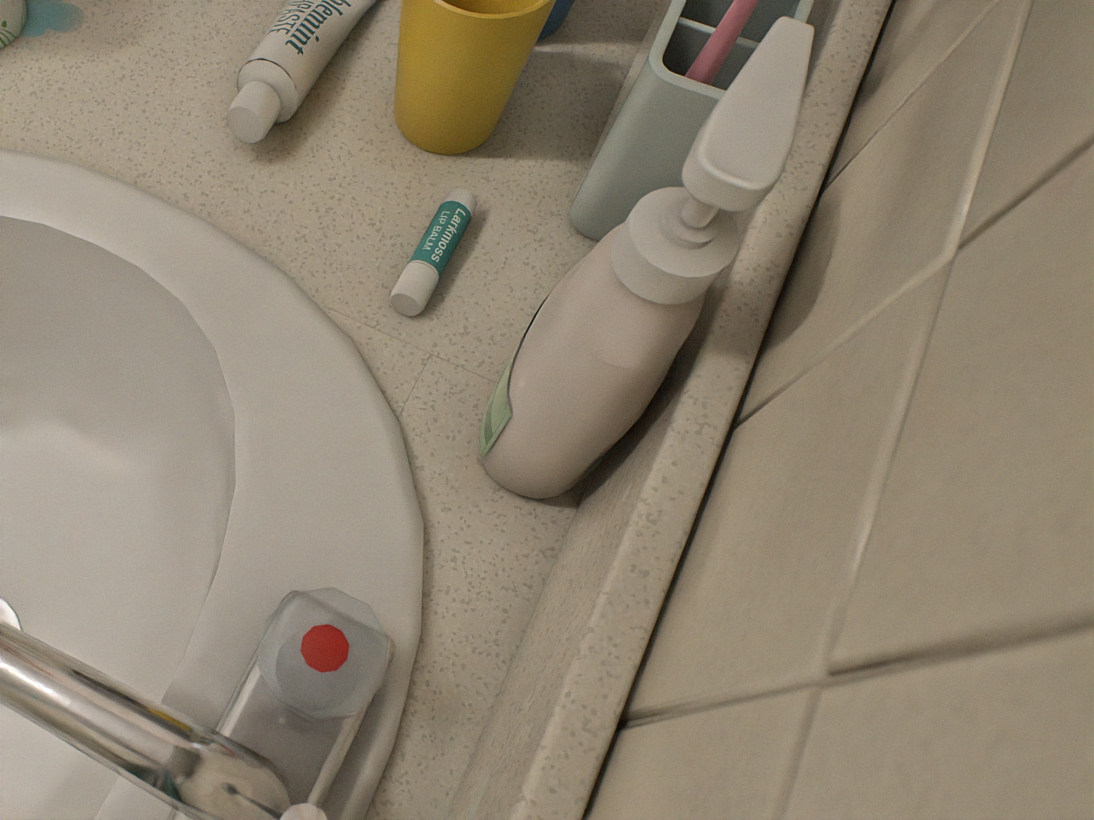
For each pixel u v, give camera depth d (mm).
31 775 449
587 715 244
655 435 287
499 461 342
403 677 328
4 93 437
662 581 257
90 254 404
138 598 479
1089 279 142
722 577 232
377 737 319
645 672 253
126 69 441
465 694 335
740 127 217
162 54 444
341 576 339
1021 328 154
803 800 149
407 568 340
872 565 164
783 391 255
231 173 419
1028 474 134
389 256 402
